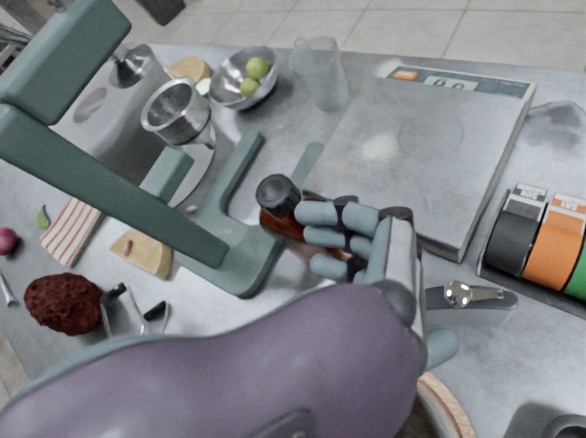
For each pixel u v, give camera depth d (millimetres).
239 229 510
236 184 585
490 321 320
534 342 325
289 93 637
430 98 421
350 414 79
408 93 438
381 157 411
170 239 407
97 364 65
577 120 403
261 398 69
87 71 281
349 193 407
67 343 581
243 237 501
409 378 92
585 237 299
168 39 2992
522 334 333
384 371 84
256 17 2542
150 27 3295
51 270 694
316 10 2270
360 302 87
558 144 400
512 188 400
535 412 301
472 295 277
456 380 338
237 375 70
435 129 399
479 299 274
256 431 67
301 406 72
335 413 76
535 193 345
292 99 626
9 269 766
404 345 90
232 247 500
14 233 789
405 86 446
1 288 745
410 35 1814
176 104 419
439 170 374
